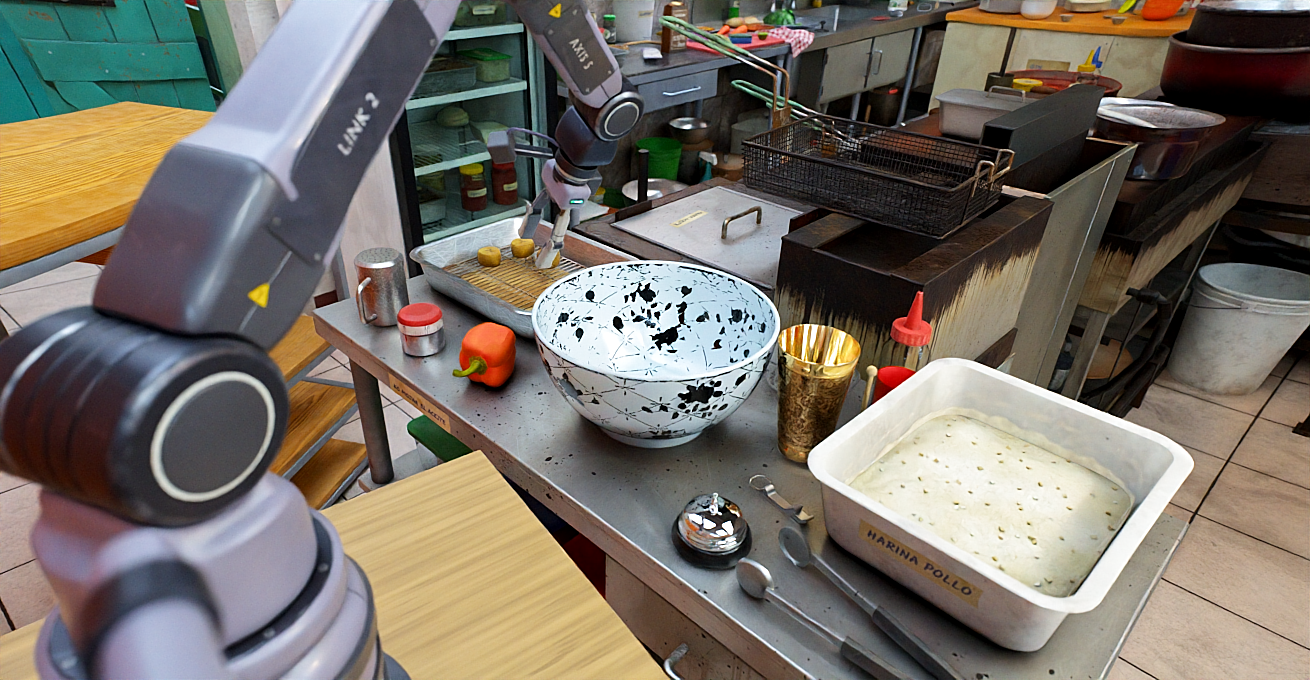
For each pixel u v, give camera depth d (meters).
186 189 0.395
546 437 0.960
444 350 1.134
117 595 0.169
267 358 0.406
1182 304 3.044
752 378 0.867
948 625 0.731
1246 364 2.652
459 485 0.867
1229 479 2.345
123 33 2.644
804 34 3.532
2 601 1.888
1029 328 1.597
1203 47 2.485
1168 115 1.949
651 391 0.815
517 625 0.707
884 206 1.186
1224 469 2.384
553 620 0.712
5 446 0.373
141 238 0.394
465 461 0.903
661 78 2.951
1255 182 2.402
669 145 3.803
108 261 0.396
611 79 0.719
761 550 0.805
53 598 1.885
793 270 1.168
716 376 0.819
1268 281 2.742
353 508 0.834
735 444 0.956
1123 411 2.623
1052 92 2.687
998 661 0.700
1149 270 1.907
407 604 0.726
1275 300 2.518
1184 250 3.495
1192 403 2.678
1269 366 2.665
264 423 0.409
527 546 0.790
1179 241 2.038
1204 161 2.071
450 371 1.086
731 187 1.726
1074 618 0.745
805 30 3.548
